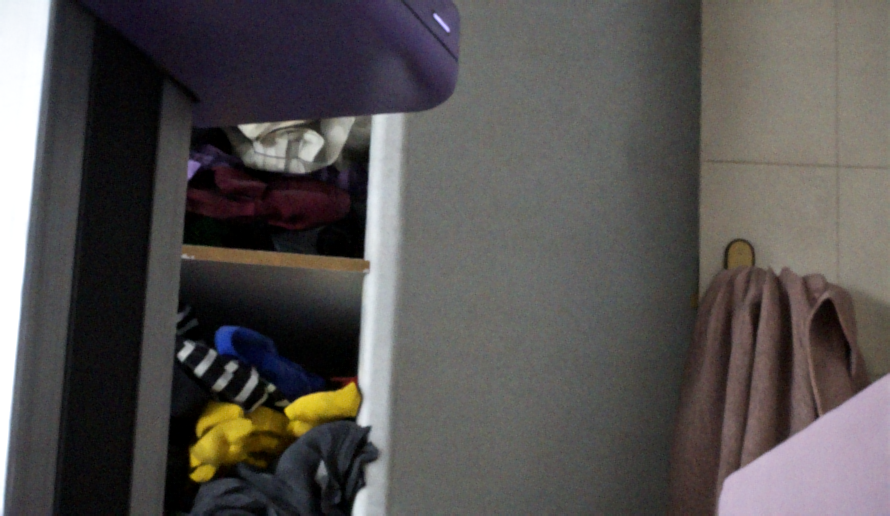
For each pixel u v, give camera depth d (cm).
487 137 331.7
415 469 317.4
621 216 331.5
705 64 325.0
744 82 324.2
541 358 324.2
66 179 182.8
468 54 334.6
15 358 174.6
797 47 325.5
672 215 332.7
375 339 269.7
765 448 297.5
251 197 273.9
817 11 326.9
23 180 178.7
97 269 187.1
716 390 305.4
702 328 311.2
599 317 327.0
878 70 324.3
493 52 335.3
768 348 301.5
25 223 177.6
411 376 320.8
